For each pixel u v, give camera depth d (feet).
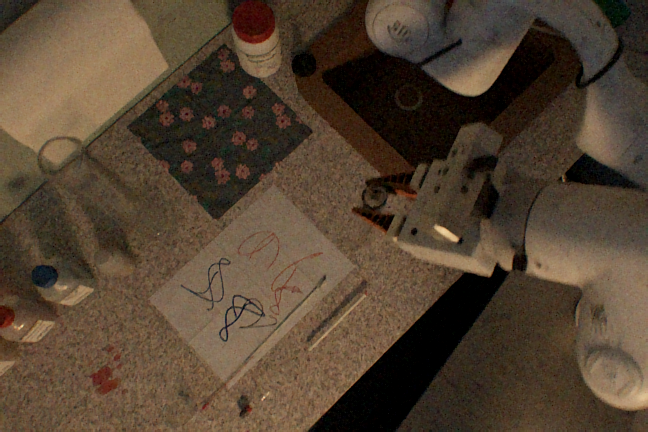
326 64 3.654
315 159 3.556
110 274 3.243
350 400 6.004
